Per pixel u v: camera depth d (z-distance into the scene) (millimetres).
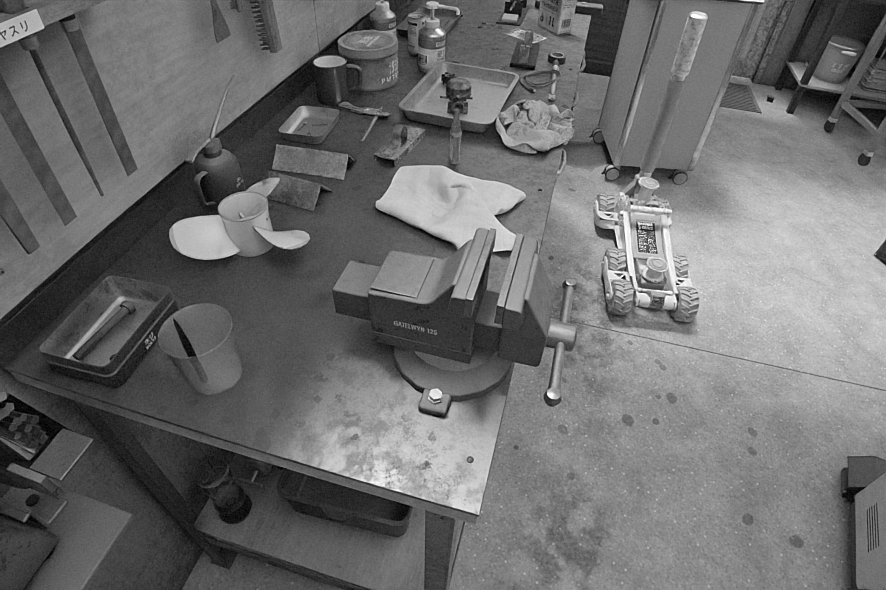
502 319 548
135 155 770
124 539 985
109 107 662
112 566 964
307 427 616
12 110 539
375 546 1120
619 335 1857
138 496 1004
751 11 1985
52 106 621
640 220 2065
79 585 472
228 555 1284
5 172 581
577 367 1750
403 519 1160
